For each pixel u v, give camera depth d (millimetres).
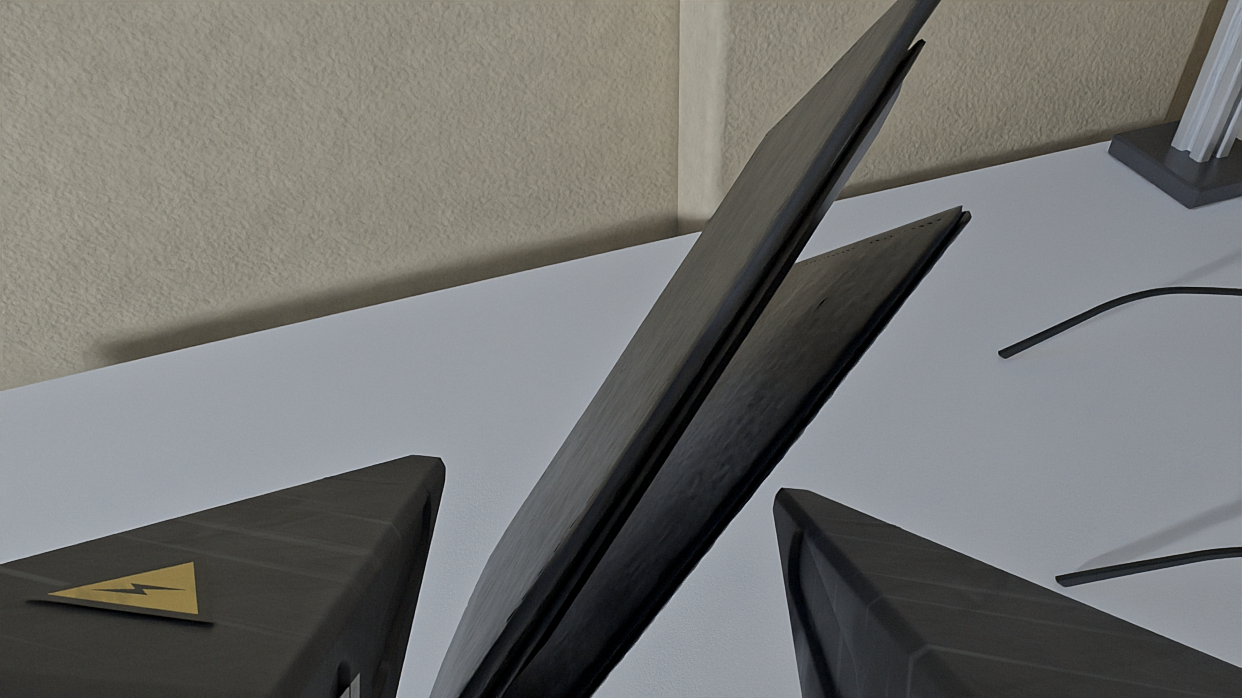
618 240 539
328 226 468
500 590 99
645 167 513
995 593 74
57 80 381
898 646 64
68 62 378
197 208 438
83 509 320
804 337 102
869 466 325
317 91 422
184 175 425
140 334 470
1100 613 71
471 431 343
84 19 370
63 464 336
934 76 478
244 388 364
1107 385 352
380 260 492
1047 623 68
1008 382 355
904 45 78
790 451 332
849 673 76
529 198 499
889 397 351
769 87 447
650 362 100
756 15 420
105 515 318
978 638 63
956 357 366
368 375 368
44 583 56
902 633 65
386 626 77
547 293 405
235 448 340
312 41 407
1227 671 61
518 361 372
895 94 91
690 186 499
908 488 317
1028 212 442
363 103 434
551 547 81
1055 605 72
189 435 346
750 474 83
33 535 312
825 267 121
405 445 339
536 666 101
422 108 445
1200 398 346
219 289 469
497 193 490
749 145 465
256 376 369
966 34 468
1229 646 268
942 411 344
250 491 324
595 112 480
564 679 87
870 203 451
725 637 277
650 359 103
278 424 349
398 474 93
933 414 343
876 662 68
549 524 94
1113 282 400
